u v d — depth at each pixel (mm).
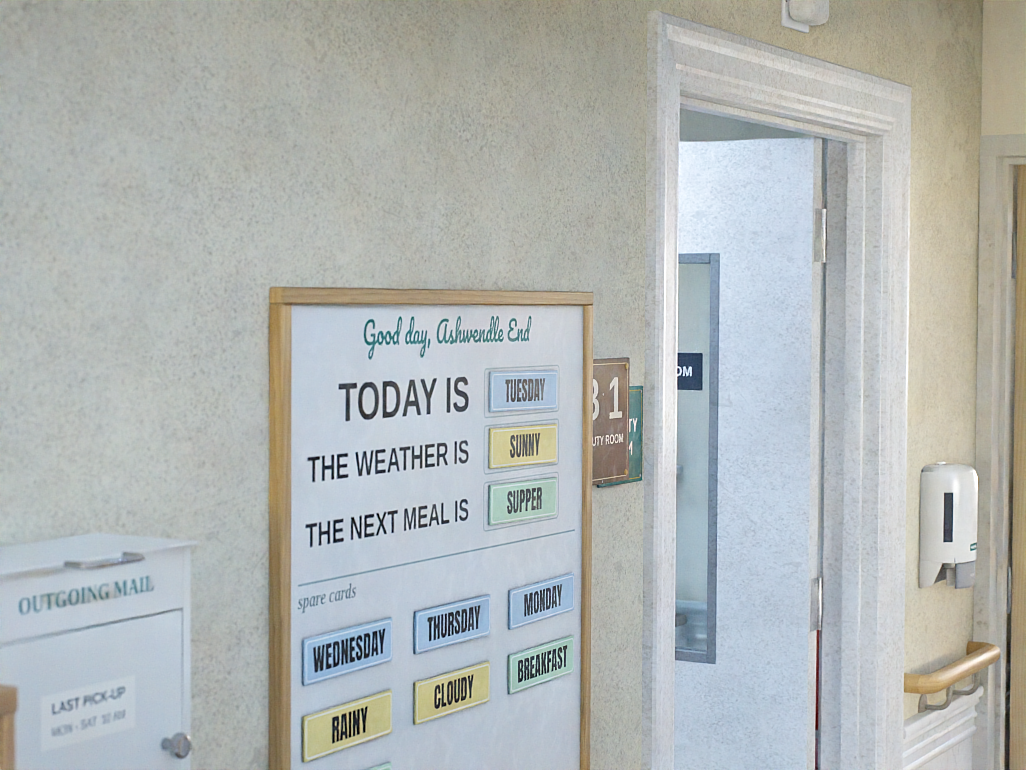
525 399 2838
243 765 2316
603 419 3072
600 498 3083
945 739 4594
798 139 4194
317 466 2409
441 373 2649
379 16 2525
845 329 4196
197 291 2224
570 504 2972
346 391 2459
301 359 2376
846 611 4212
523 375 2831
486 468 2756
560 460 2942
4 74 1958
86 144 2062
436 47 2643
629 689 3185
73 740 1873
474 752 2746
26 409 1995
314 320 2397
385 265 2550
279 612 2342
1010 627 5062
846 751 4220
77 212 2053
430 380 2626
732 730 4310
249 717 2324
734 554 4296
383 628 2534
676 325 3279
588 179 3025
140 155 2136
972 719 4773
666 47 3195
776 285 4229
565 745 2975
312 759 2406
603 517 3093
